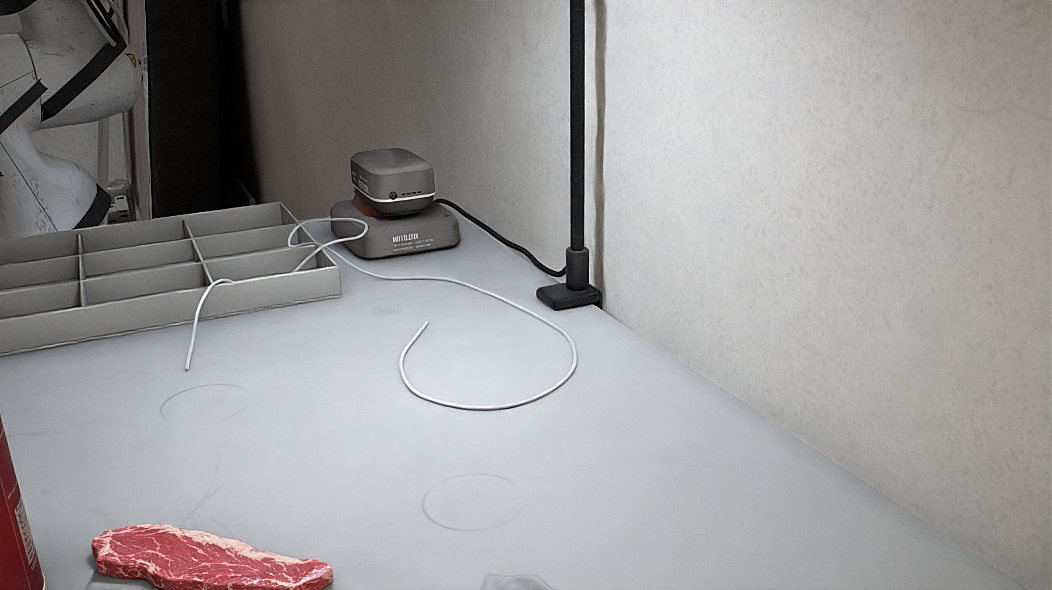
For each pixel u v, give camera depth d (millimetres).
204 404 682
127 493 570
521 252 1011
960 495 531
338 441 628
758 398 694
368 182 990
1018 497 494
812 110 589
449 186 1234
